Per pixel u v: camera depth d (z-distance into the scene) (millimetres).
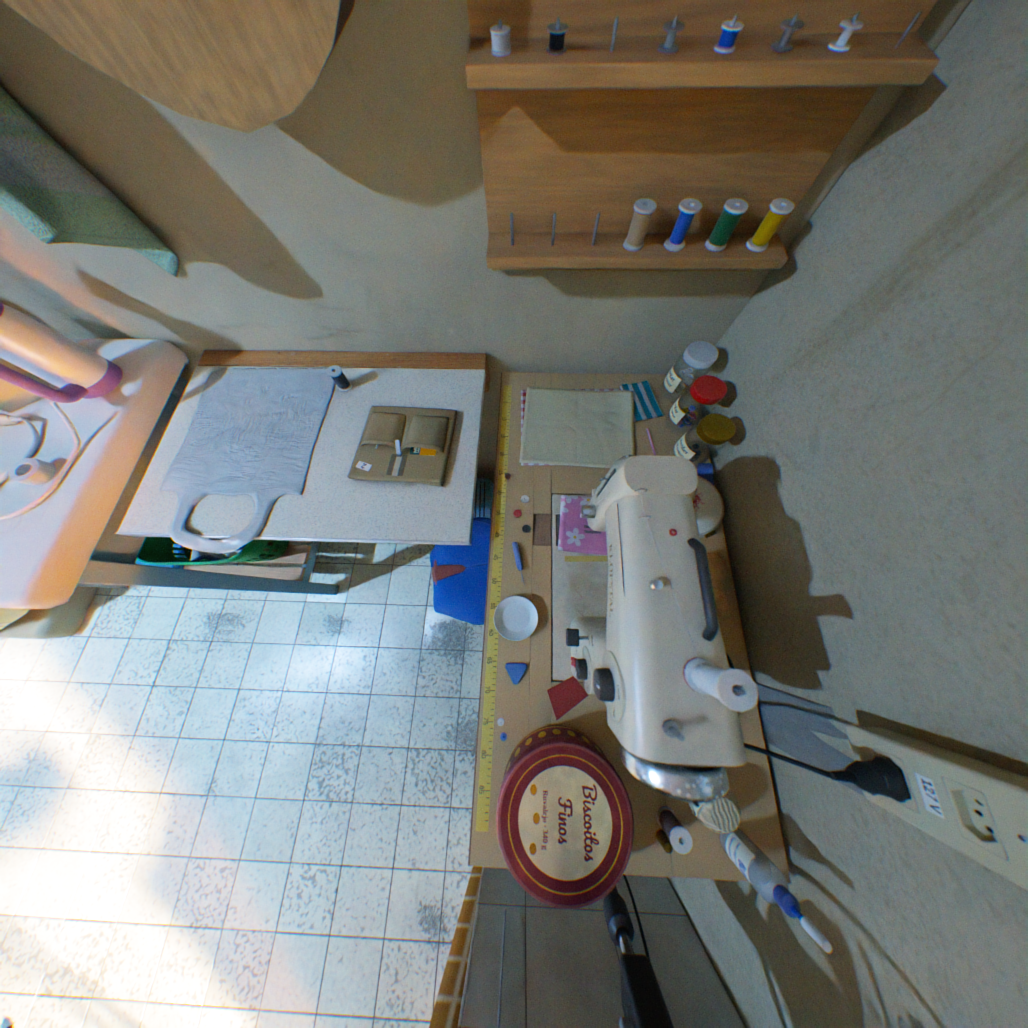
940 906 262
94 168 380
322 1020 875
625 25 268
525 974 532
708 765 226
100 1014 886
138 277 510
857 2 255
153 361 595
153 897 967
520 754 394
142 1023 879
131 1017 883
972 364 252
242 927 941
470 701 1130
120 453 546
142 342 608
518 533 549
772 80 262
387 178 382
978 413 248
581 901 339
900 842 291
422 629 1216
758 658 472
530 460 592
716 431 486
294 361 638
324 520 522
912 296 293
